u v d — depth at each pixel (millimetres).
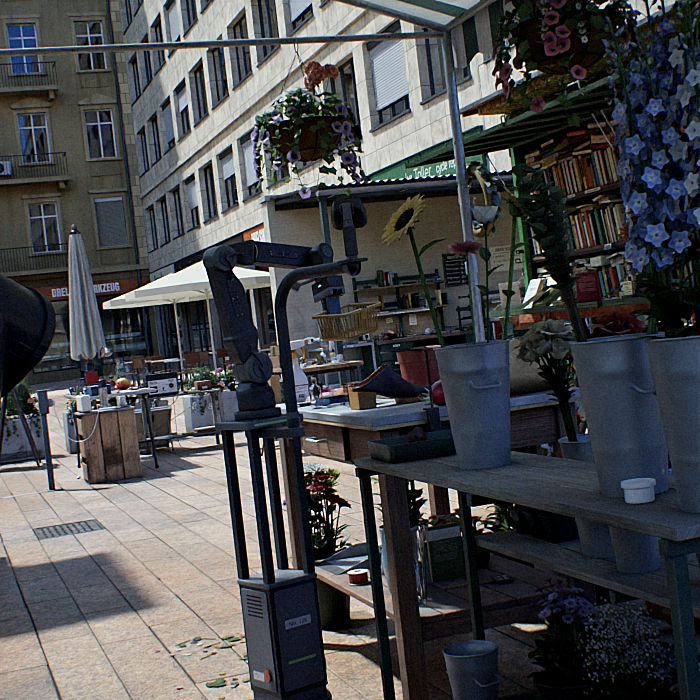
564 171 7978
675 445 1949
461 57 4918
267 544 3492
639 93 1939
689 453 1929
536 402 3649
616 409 2145
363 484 3225
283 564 3681
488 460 2763
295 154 4582
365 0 4856
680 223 1955
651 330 2209
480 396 2747
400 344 15622
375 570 3230
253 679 3597
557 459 2778
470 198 5077
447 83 4954
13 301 1249
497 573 4044
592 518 2074
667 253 1956
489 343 2737
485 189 4859
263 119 4673
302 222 15992
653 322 2211
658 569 2708
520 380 3708
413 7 4838
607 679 2942
